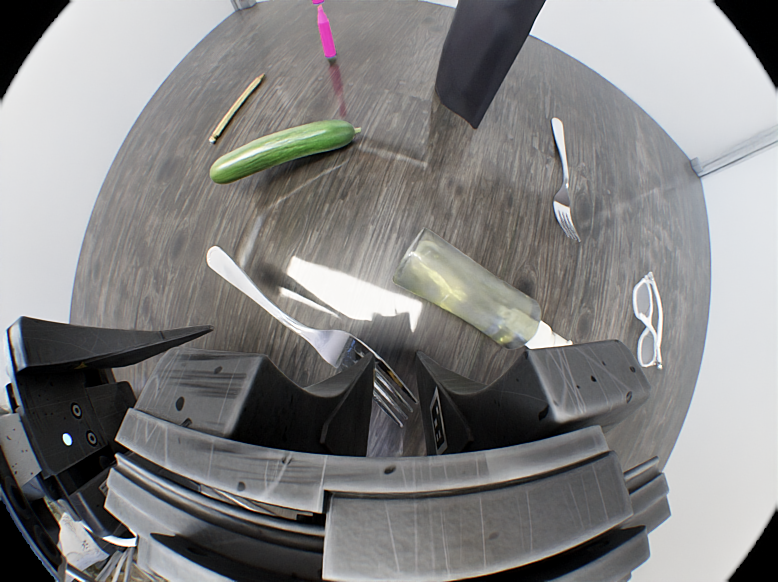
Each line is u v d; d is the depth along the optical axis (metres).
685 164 0.262
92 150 0.189
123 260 0.243
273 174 0.249
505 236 0.247
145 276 0.243
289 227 0.246
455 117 0.254
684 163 0.262
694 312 0.247
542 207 0.249
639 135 0.260
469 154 0.251
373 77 0.256
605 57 0.218
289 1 0.270
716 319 0.224
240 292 0.243
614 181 0.253
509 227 0.248
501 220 0.248
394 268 0.245
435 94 0.255
